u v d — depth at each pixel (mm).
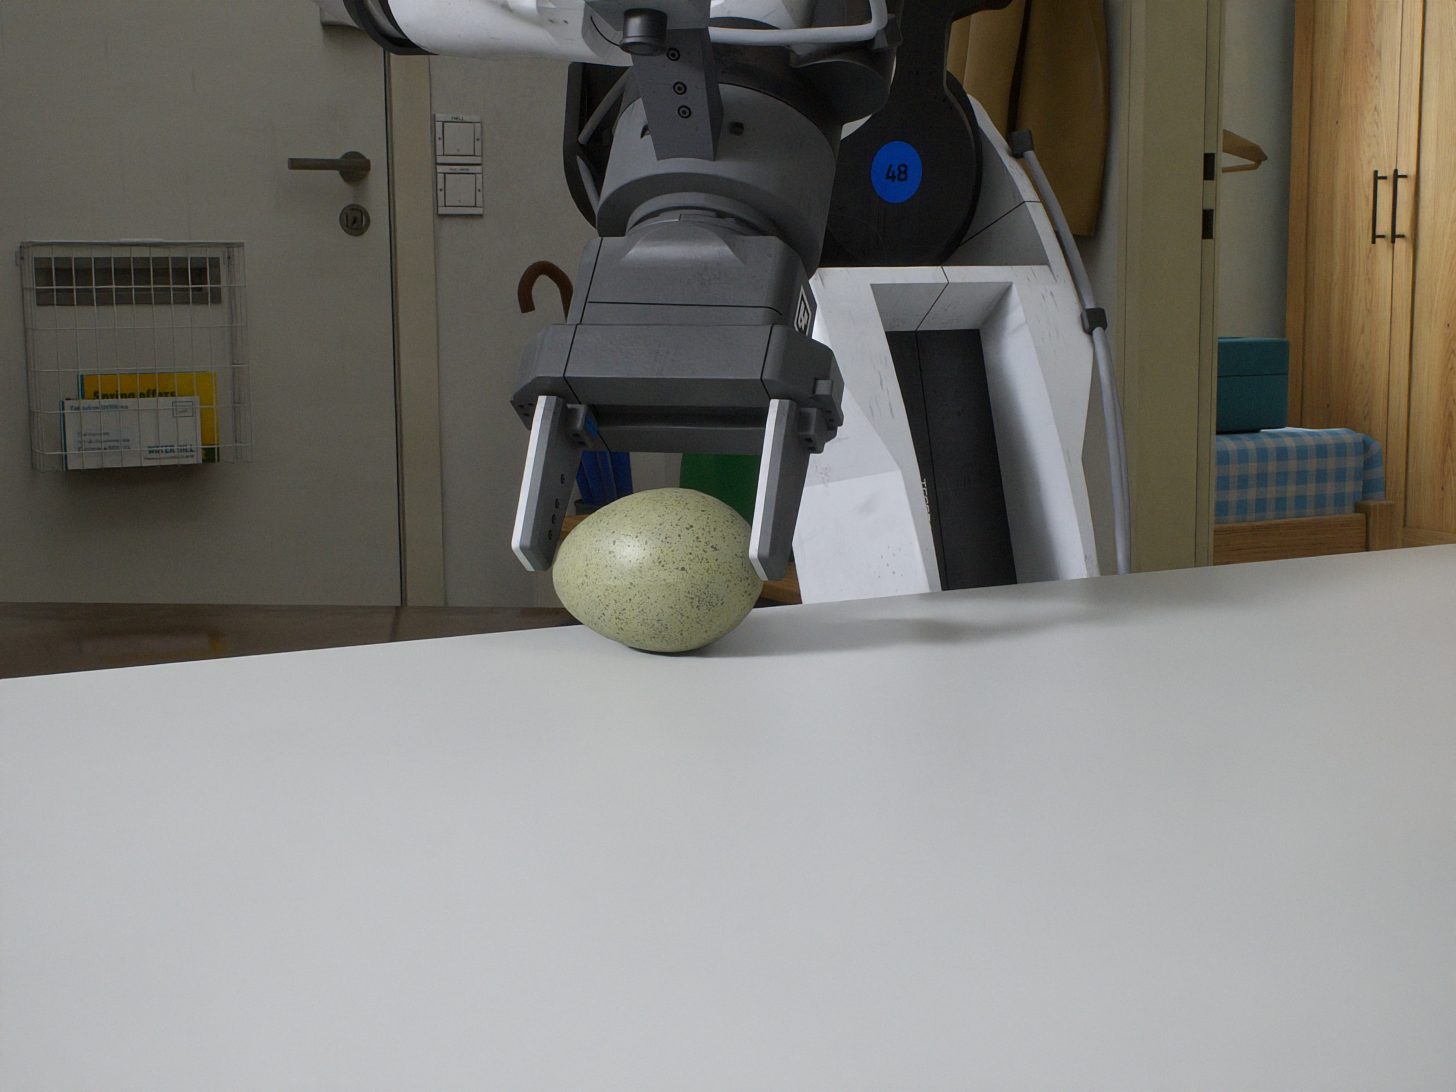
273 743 613
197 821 527
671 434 783
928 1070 359
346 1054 369
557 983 404
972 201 1079
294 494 3600
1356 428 5946
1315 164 6021
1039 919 441
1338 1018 382
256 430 3557
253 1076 359
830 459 995
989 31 2656
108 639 2459
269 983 406
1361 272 5889
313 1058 367
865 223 1027
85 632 2509
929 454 1023
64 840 511
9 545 3394
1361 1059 363
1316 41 5987
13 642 2446
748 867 481
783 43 783
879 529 971
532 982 405
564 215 3772
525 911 450
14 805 545
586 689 688
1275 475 3712
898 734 617
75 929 441
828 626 805
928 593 884
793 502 745
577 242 3789
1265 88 6142
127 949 428
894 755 590
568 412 774
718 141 771
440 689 690
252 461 3455
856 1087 351
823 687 687
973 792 548
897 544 958
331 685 699
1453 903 450
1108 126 2680
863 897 457
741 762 583
